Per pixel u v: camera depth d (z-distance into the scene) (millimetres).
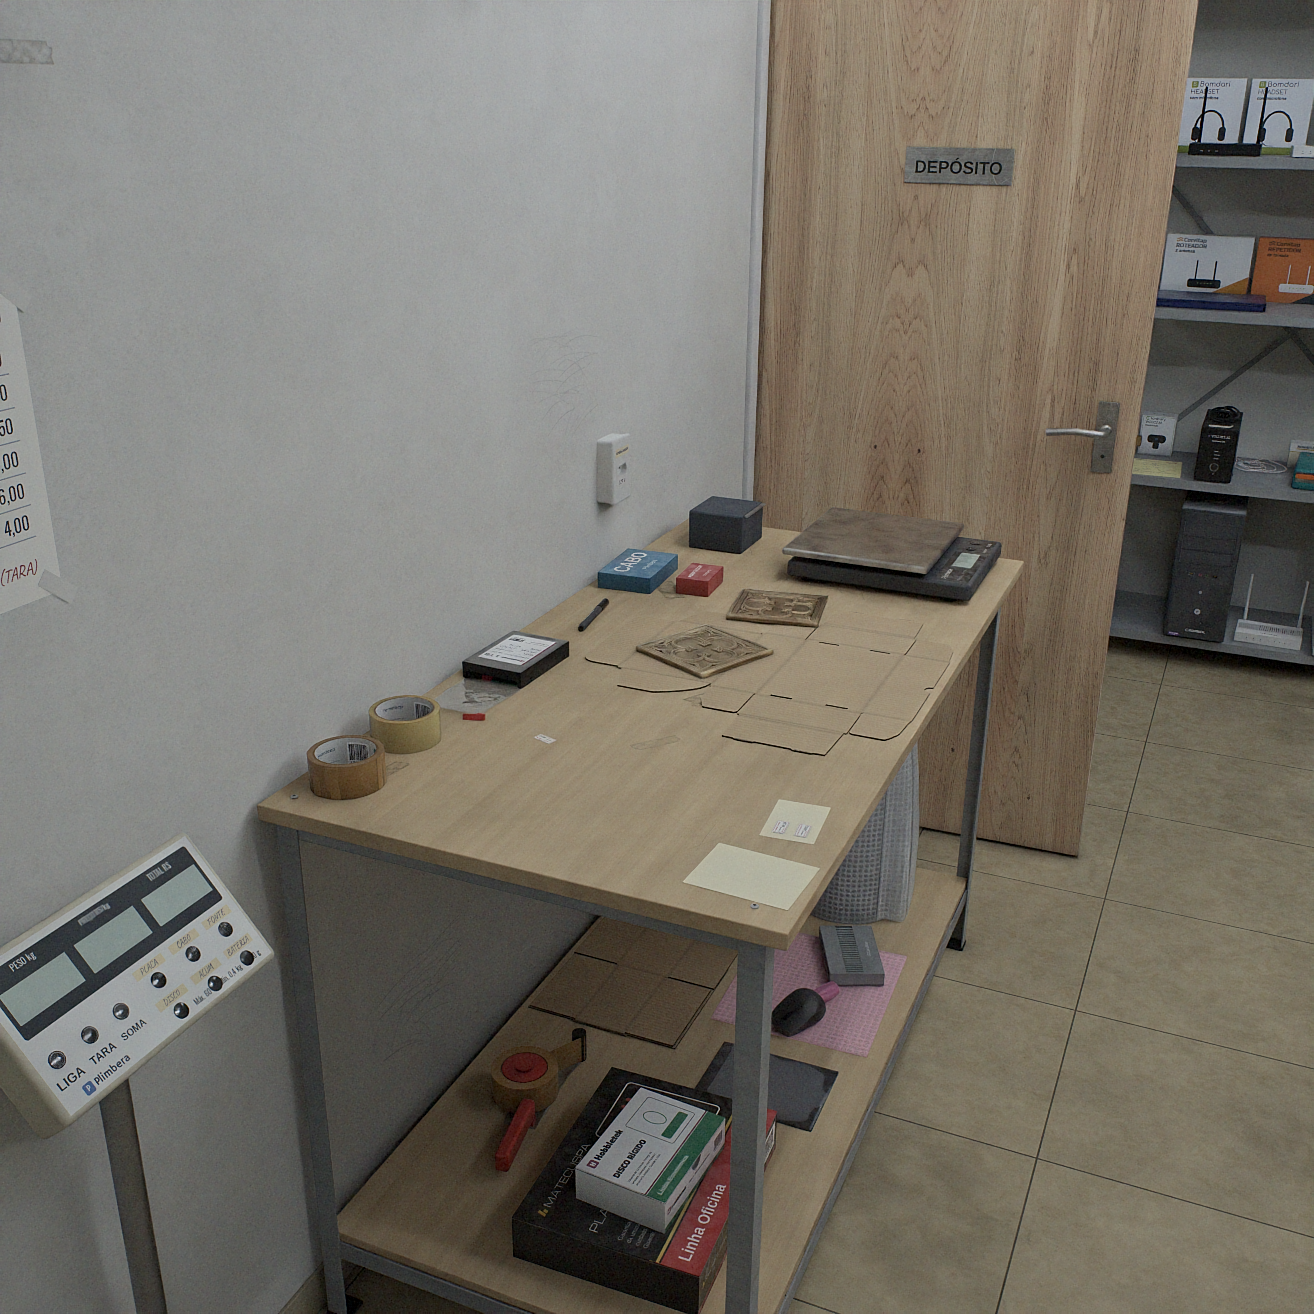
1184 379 4483
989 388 2969
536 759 1825
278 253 1597
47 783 1403
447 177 1889
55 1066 1264
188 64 1424
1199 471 4167
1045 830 3277
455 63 1863
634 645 2199
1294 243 4121
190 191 1455
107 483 1413
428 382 1926
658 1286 1846
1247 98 4145
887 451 3100
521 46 2010
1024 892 3134
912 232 2916
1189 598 4281
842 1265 2127
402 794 1731
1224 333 4389
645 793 1739
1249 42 4094
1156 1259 2144
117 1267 1621
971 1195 2266
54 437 1342
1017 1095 2494
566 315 2269
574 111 2185
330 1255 1986
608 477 2463
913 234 2917
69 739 1421
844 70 2854
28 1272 1489
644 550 2572
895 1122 2426
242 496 1607
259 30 1511
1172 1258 2146
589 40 2193
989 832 3333
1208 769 3720
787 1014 2384
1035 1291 2084
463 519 2072
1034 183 2795
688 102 2578
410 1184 2058
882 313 2998
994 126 2786
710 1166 1995
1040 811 3265
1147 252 2762
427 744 1846
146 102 1381
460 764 1810
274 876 1780
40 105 1266
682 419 2797
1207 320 4014
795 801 1723
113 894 1392
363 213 1731
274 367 1622
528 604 2308
